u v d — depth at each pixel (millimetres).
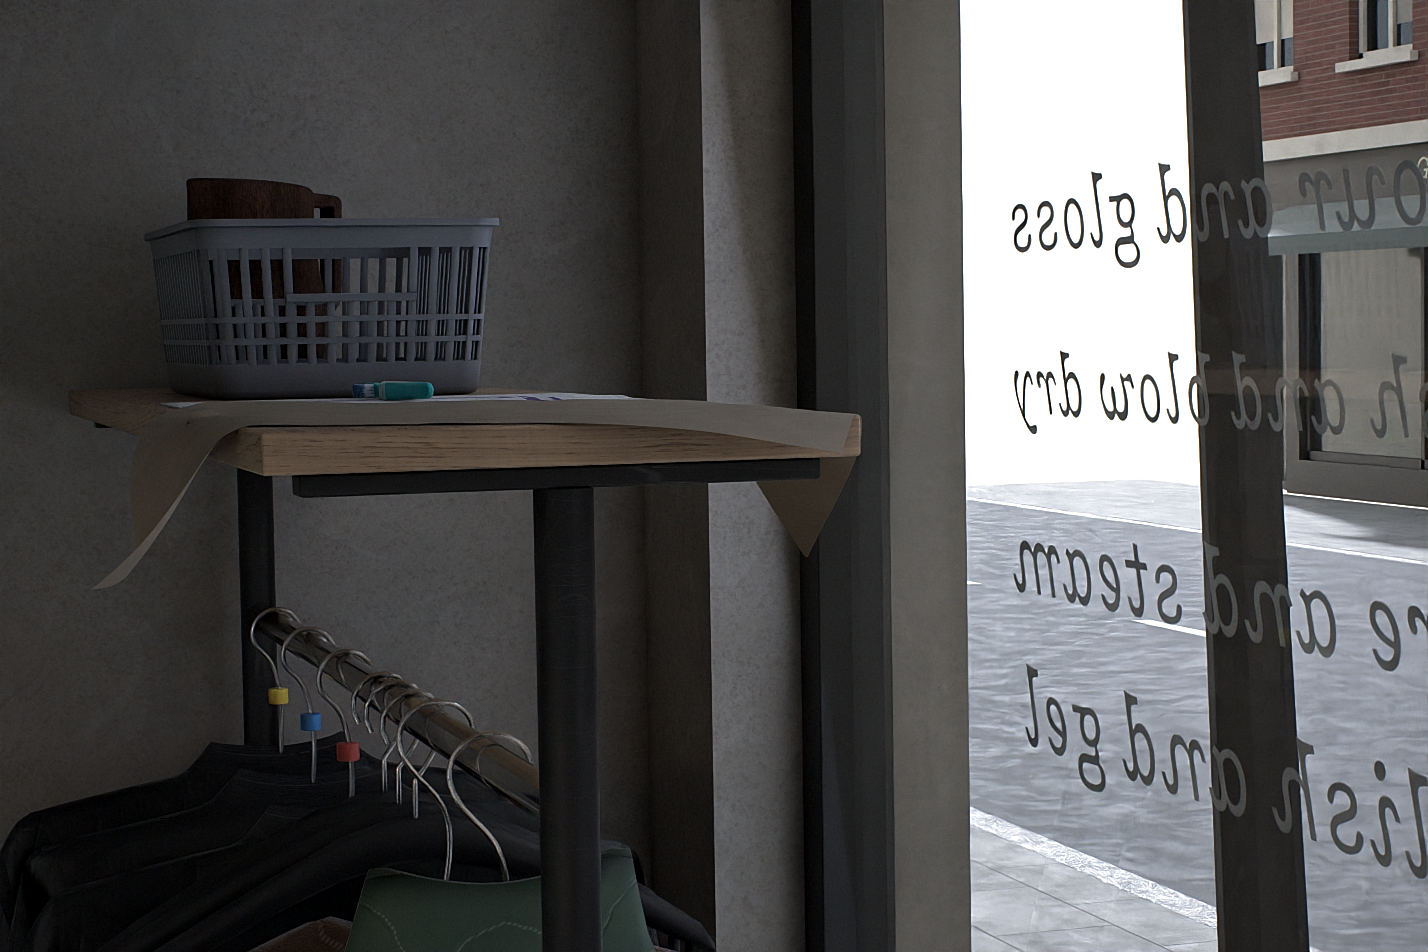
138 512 1531
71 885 2122
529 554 2558
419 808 1847
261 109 2458
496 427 1372
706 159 2385
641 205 2567
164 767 2459
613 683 2590
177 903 1835
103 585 1450
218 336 2272
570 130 2550
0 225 2390
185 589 2457
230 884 1813
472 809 1918
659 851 2582
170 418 1623
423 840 1791
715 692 2411
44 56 2395
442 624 2534
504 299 2538
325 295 1944
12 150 2390
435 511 2527
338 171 2483
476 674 2547
